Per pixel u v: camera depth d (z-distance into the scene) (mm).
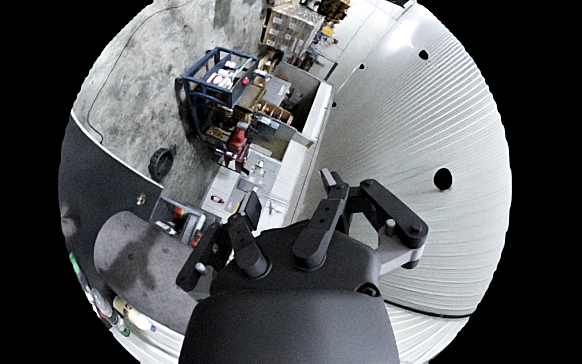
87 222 204
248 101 1828
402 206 71
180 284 72
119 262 266
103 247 253
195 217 2154
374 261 55
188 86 1493
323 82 7367
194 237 2105
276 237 88
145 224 425
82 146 147
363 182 102
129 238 326
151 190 560
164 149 1776
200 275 85
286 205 5884
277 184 6027
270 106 6286
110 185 301
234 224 112
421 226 54
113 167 297
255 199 157
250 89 1877
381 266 58
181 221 3319
